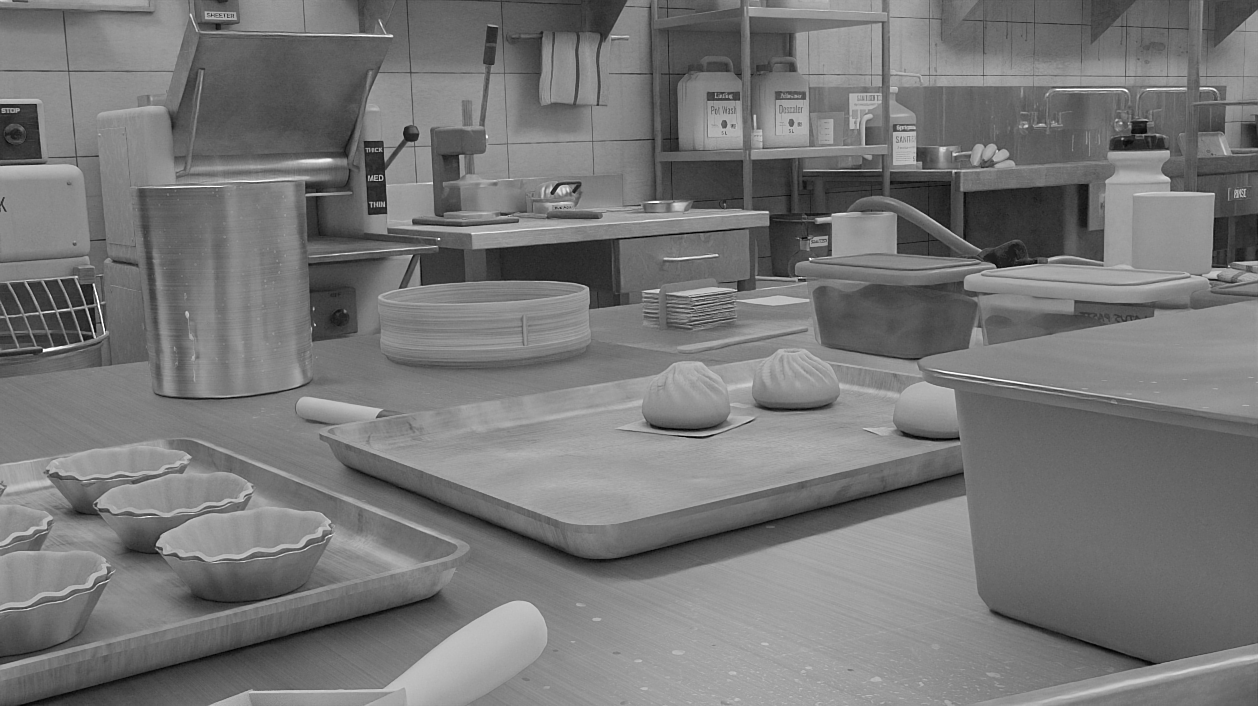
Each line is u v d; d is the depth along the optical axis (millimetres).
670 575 622
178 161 3003
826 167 4695
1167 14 5811
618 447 869
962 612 562
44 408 1089
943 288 1265
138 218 1107
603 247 3460
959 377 527
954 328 1203
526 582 618
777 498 694
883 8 4198
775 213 4611
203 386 1105
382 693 373
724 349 1285
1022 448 525
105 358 3358
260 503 756
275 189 1106
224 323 1091
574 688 496
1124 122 5604
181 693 503
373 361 1279
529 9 3963
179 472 761
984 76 5163
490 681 428
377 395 1101
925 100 4951
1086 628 518
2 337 2794
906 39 4895
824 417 942
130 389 1166
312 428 978
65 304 2779
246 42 2808
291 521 641
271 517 644
